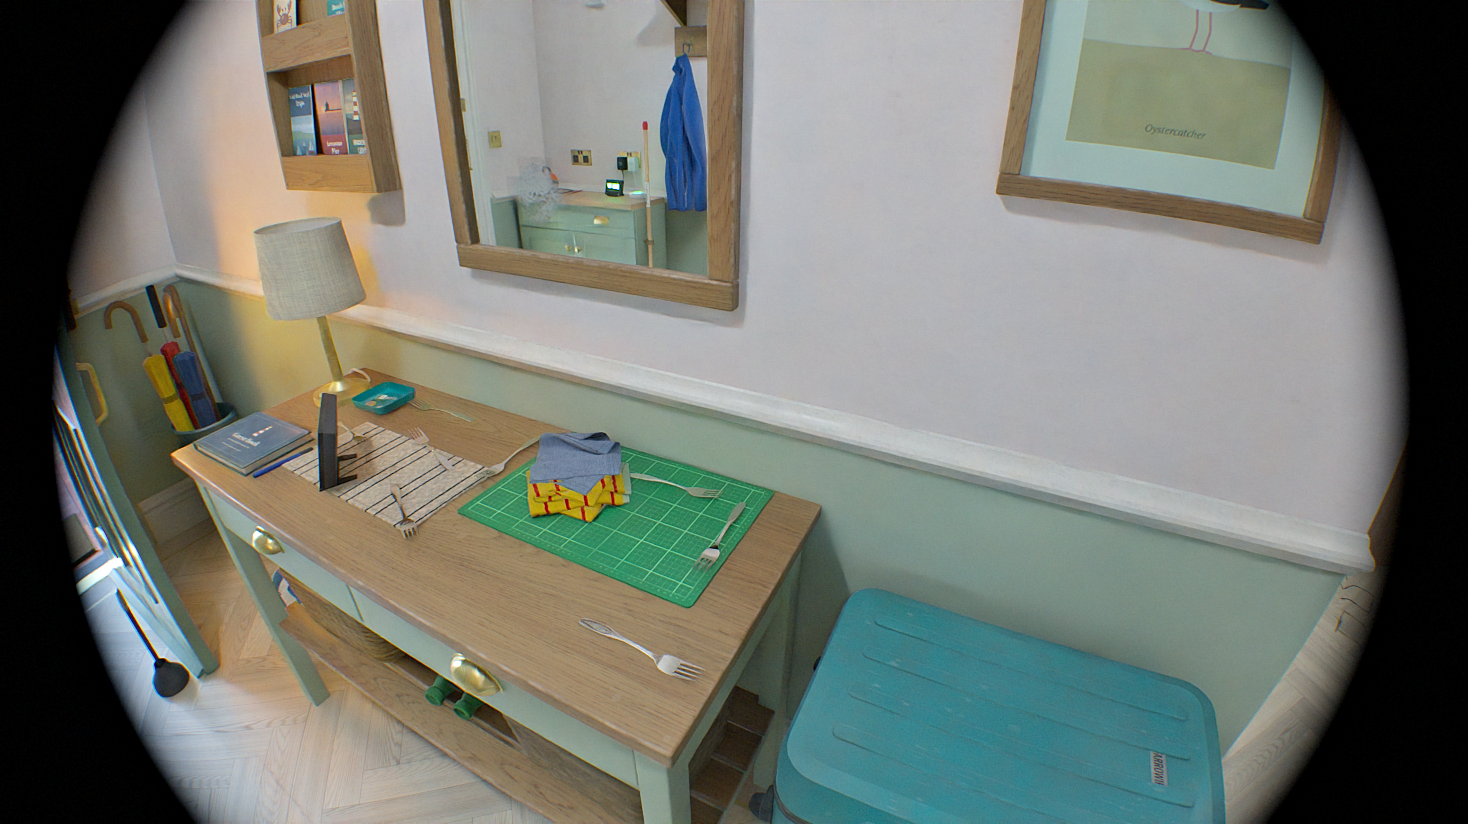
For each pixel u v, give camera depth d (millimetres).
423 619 753
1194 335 650
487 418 1245
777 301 882
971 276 744
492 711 1152
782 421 937
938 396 830
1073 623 876
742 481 1046
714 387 993
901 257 774
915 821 608
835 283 830
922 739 693
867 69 697
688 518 951
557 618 765
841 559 1031
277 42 1066
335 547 869
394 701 1155
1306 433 626
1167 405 695
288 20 1066
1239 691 788
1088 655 802
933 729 705
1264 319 607
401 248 1226
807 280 847
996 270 728
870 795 634
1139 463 739
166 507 1958
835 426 908
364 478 1029
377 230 1240
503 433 1190
